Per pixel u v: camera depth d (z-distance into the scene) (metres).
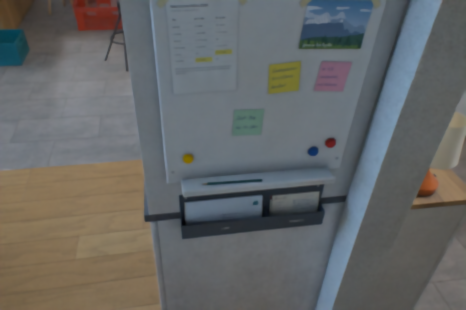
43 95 3.416
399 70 0.945
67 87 3.535
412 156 1.055
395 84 0.964
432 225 1.400
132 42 0.845
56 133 3.000
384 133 1.027
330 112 1.031
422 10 0.852
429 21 0.833
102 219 2.351
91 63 3.912
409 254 1.492
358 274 1.372
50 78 3.649
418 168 1.088
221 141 1.031
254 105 0.979
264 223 1.210
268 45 0.887
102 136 2.989
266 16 0.845
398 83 0.952
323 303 1.565
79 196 2.494
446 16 0.819
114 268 2.092
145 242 2.228
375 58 0.969
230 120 0.995
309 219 1.233
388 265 1.516
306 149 1.097
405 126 0.986
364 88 1.018
